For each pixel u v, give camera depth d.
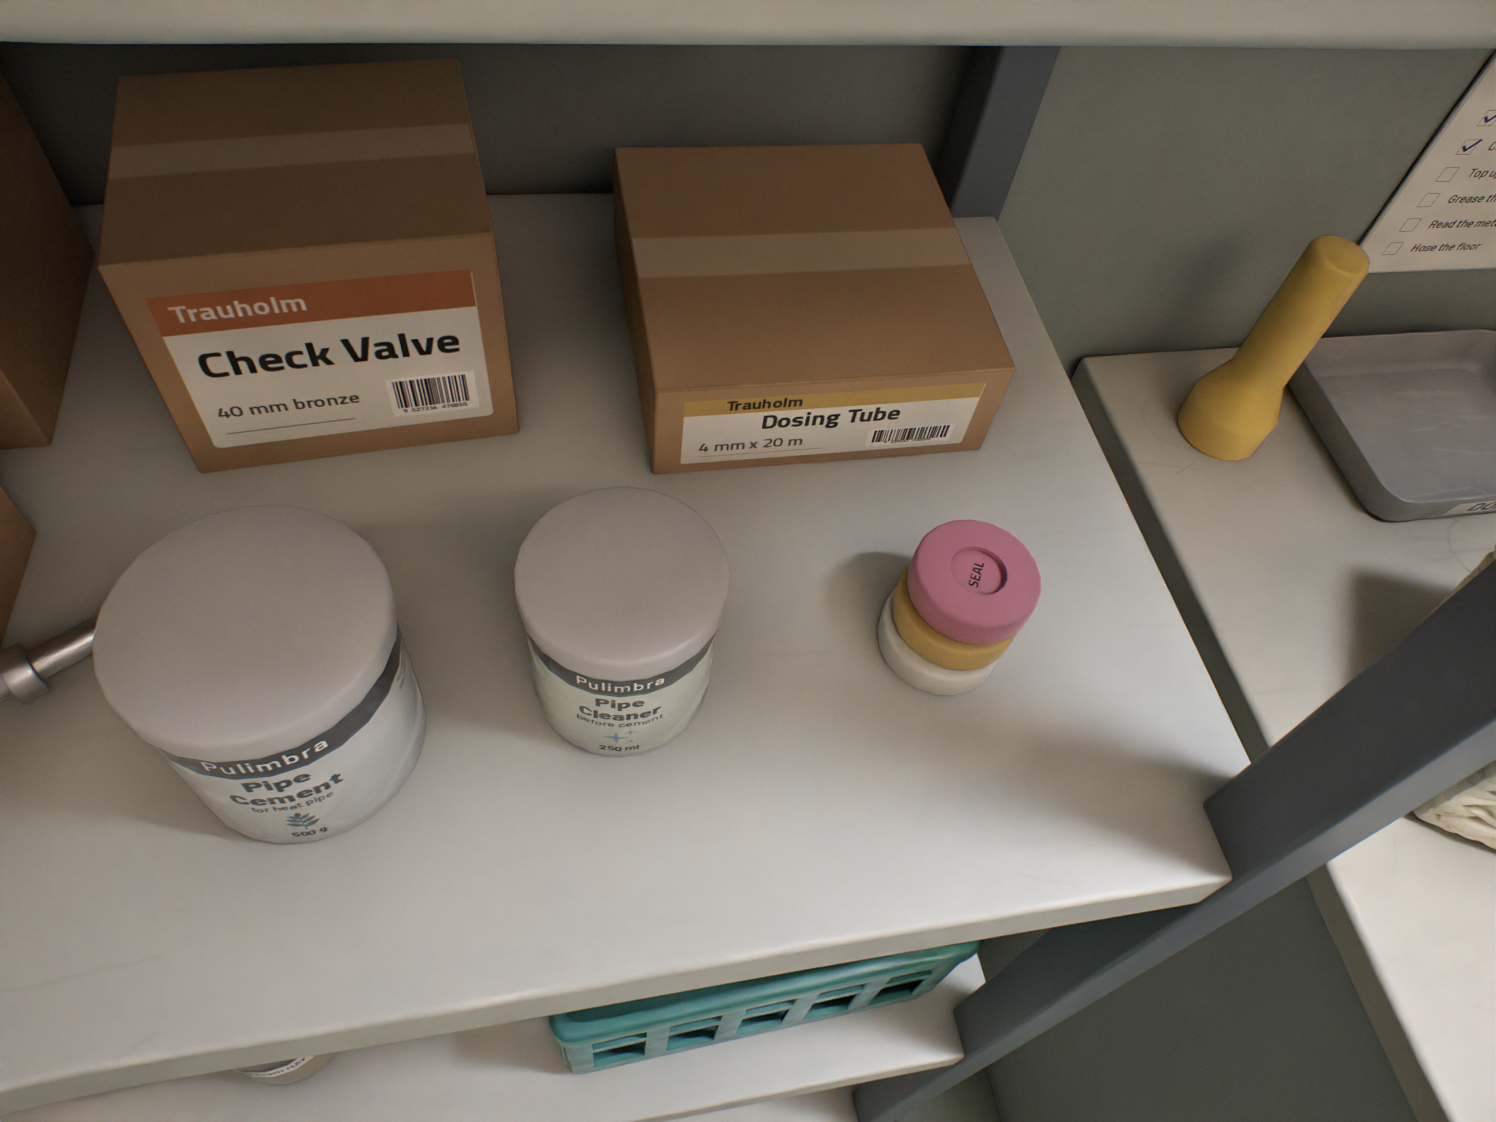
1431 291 0.859
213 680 0.318
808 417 0.486
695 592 0.367
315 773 0.345
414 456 0.492
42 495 0.457
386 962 0.366
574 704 0.385
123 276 0.382
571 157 0.611
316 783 0.350
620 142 0.608
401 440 0.488
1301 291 0.678
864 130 0.632
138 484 0.466
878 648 0.460
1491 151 0.736
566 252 0.585
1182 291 0.803
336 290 0.412
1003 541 0.442
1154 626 0.484
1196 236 0.758
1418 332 0.902
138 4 0.080
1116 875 0.414
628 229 0.512
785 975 0.754
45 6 0.080
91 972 0.354
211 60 0.528
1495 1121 0.540
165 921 0.365
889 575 0.483
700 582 0.370
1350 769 0.351
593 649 0.351
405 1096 0.690
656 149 0.549
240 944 0.364
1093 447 0.544
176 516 0.459
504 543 0.470
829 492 0.508
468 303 0.434
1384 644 0.704
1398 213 0.770
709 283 0.496
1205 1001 0.762
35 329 0.467
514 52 0.554
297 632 0.330
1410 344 0.847
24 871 0.369
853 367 0.475
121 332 0.515
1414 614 0.721
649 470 0.503
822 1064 0.729
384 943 0.370
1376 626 0.712
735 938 0.383
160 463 0.474
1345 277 0.657
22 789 0.385
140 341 0.406
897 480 0.517
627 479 0.498
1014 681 0.458
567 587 0.362
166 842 0.381
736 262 0.506
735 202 0.532
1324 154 0.716
